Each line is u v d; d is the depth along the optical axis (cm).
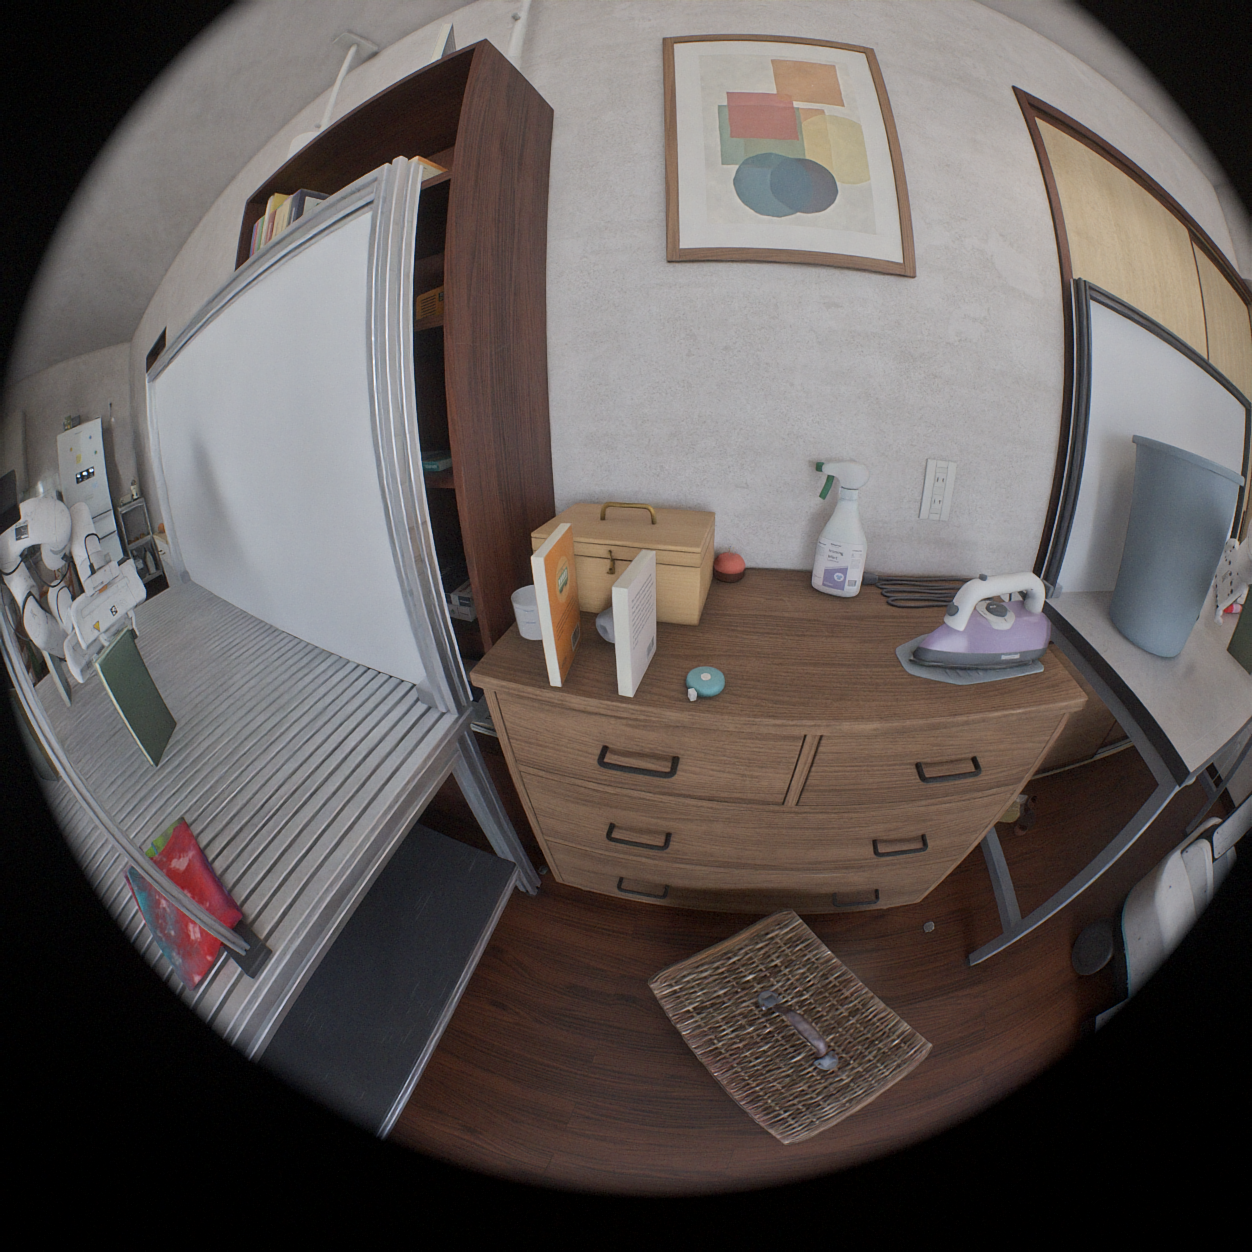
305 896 20.8
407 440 44.1
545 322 74.2
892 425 69.2
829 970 38.4
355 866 28.7
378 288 36.8
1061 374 55.7
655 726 48.3
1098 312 44.5
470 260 48.5
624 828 58.3
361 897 28.2
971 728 40.1
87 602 17.4
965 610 45.5
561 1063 30.8
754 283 66.4
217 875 15.5
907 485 72.0
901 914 61.8
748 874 58.4
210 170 52.6
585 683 50.3
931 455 69.1
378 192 31.9
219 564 71.3
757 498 79.1
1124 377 46.6
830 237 58.9
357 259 39.1
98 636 19.1
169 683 40.7
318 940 18.7
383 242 34.1
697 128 55.5
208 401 54.3
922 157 48.8
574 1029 40.8
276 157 67.2
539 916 71.0
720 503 80.9
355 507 51.2
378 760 43.9
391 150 55.8
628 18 45.7
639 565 48.6
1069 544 61.9
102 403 114.9
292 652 62.7
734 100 51.5
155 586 190.4
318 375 45.7
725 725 44.8
